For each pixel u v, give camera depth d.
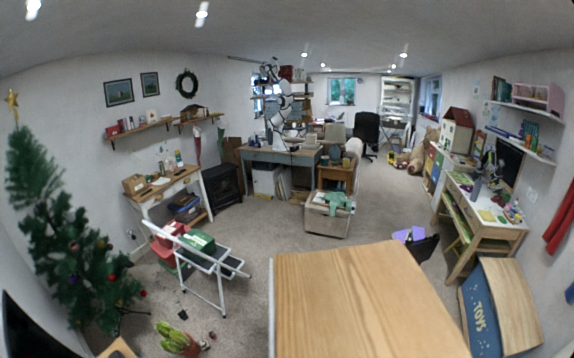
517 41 0.470
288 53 2.672
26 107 0.475
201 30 1.279
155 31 1.025
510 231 0.759
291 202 2.562
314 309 0.551
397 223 2.038
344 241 1.875
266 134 2.692
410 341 0.378
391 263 0.688
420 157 3.194
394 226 1.997
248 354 0.909
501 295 0.547
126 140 1.440
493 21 0.465
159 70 1.587
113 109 1.248
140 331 0.918
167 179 1.628
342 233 1.839
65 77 0.736
